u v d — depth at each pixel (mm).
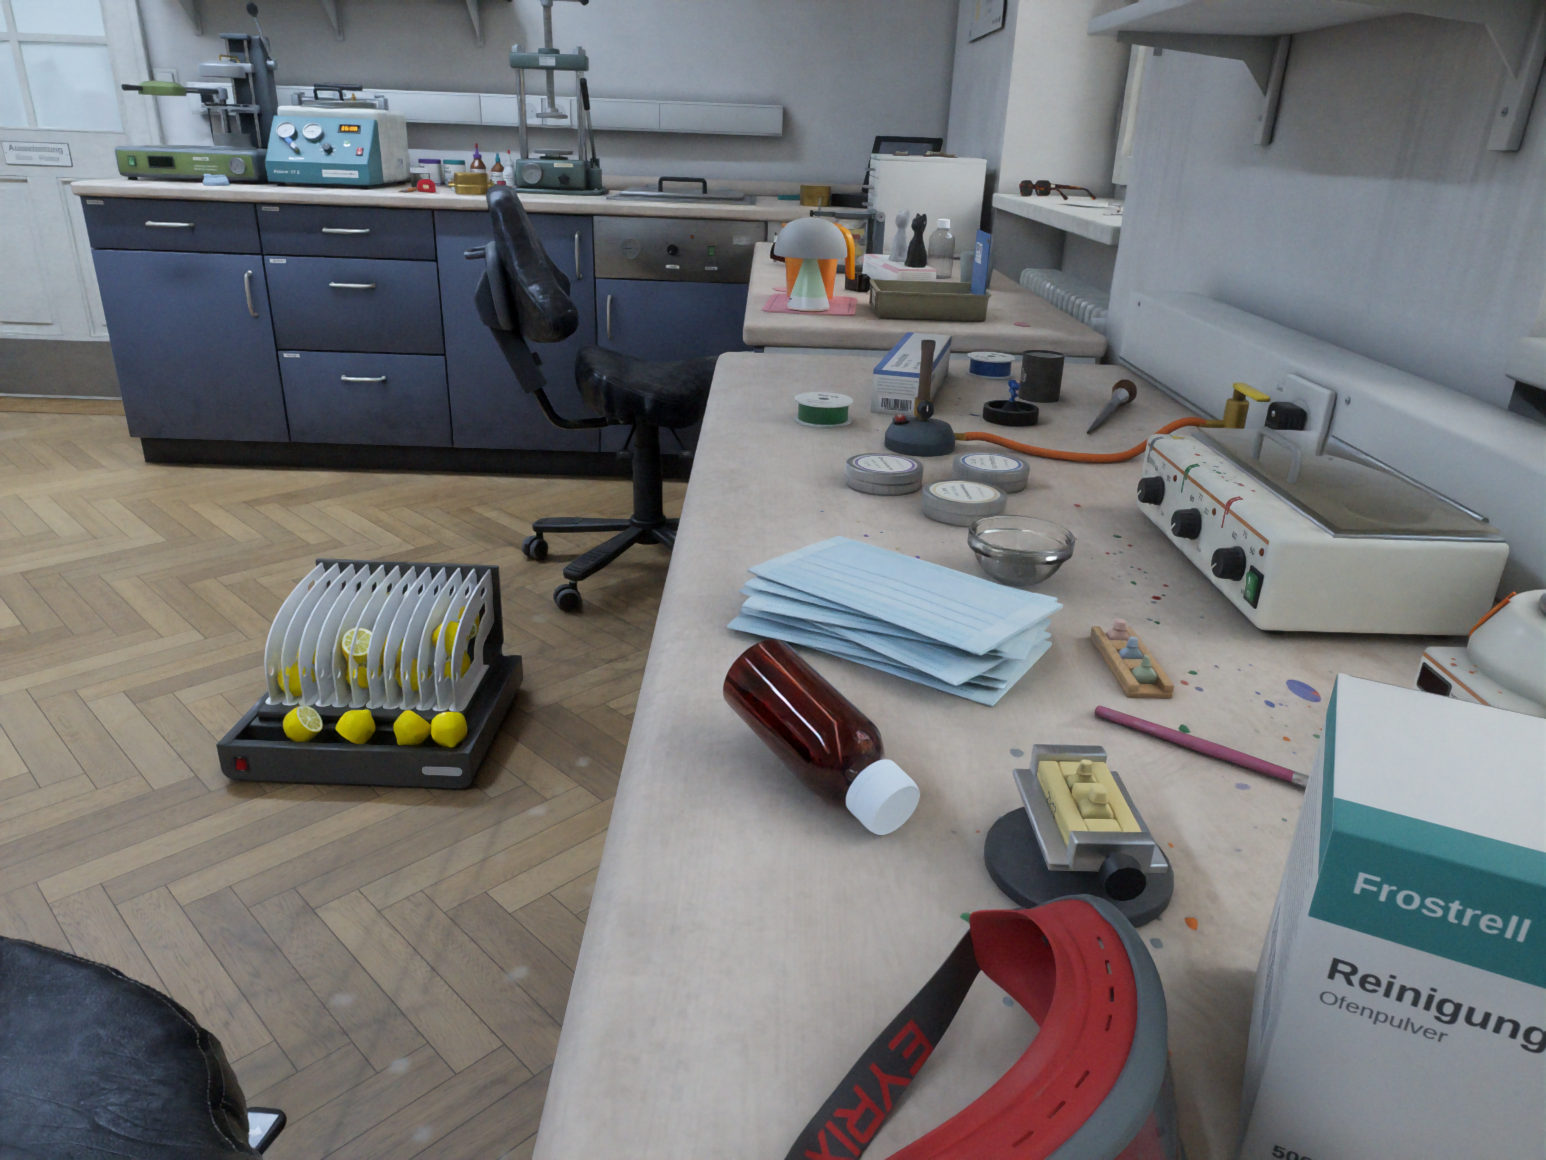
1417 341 1020
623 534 2761
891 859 462
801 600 660
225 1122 645
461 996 1450
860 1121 334
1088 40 2754
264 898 1617
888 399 1197
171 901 1604
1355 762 304
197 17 3587
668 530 2793
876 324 1898
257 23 3374
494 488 3464
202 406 3455
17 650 2321
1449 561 660
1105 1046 278
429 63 3656
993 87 2998
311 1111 1275
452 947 1536
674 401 2519
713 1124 336
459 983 1472
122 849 1712
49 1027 682
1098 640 659
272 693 1949
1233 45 1295
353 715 1880
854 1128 332
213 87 3617
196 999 1429
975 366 1413
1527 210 877
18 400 4258
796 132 3754
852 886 445
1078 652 657
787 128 3749
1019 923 366
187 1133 615
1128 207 1847
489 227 3248
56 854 1694
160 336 3366
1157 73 1727
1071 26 2741
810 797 503
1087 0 2718
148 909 1586
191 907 1593
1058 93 2802
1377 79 1100
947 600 643
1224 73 1472
